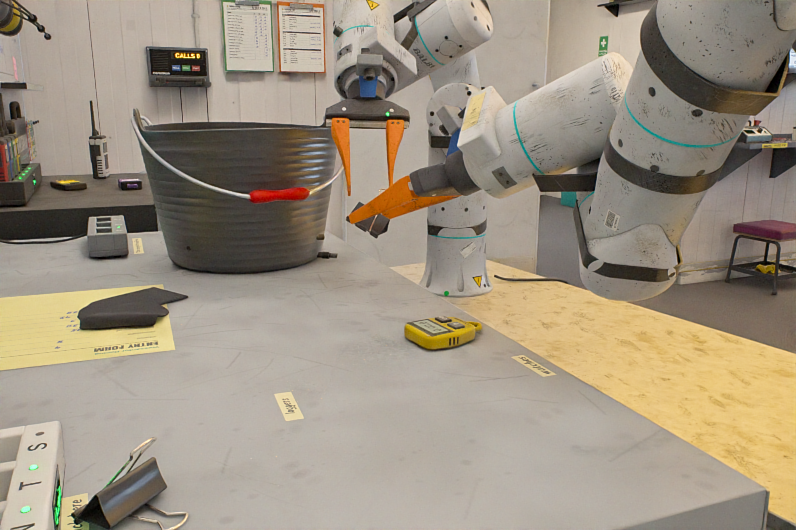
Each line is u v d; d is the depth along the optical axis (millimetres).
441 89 1342
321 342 794
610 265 716
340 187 3546
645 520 463
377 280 1068
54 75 2958
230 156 1025
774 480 743
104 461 535
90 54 2993
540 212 7456
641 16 7061
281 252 1109
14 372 708
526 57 3719
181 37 3115
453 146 864
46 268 1137
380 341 798
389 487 498
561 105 739
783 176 4740
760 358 1091
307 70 3324
